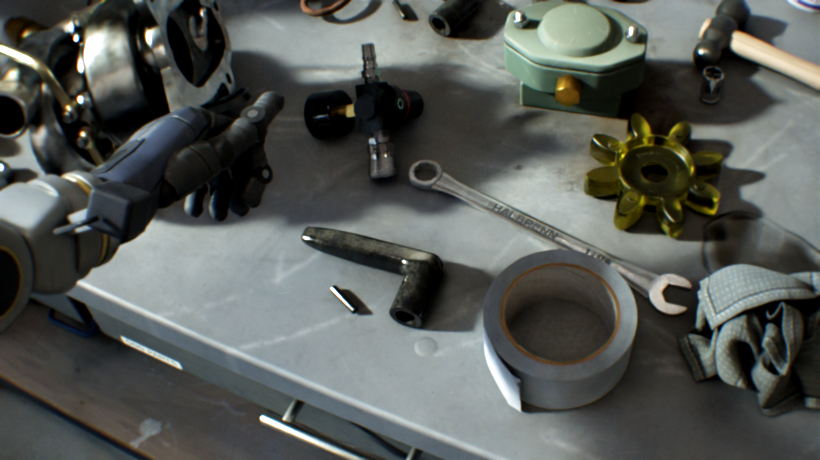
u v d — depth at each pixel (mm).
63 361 1495
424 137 849
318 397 721
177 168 577
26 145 885
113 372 1478
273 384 743
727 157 813
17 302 487
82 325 1535
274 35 947
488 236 781
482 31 928
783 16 920
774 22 915
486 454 669
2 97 736
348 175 829
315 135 836
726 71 876
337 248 762
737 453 651
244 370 749
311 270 773
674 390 686
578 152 827
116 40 716
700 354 684
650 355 705
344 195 817
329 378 713
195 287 771
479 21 937
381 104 797
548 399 673
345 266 773
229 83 835
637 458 657
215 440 1398
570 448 666
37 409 1726
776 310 647
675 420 671
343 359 722
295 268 775
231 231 802
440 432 681
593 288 708
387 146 805
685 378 691
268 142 860
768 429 660
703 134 831
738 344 668
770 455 647
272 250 788
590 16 813
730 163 809
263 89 901
